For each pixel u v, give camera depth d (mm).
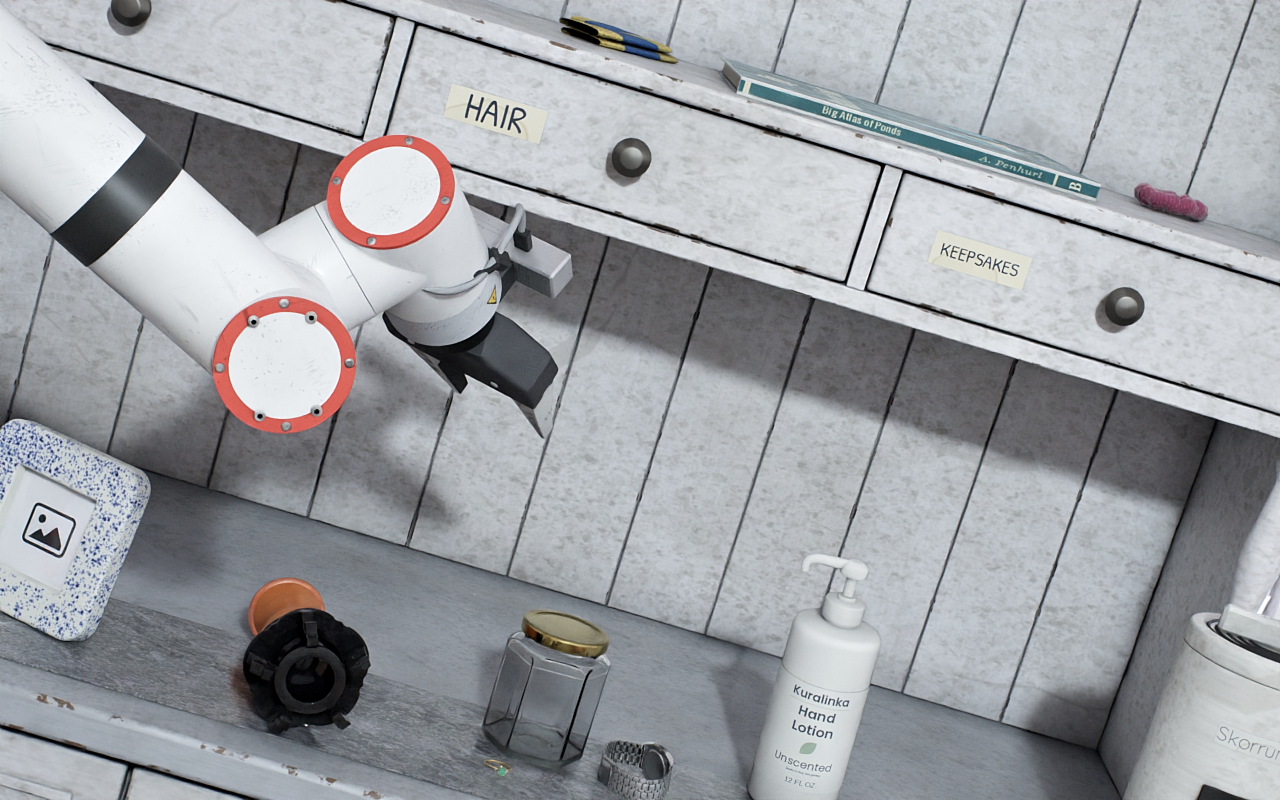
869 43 1921
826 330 1971
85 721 1467
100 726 1467
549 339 1979
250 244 1230
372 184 1334
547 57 1631
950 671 2029
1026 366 1972
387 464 2005
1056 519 1998
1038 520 1999
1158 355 1671
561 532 2013
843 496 2000
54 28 1646
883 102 1930
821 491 1999
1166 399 1676
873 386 1979
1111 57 1918
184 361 1992
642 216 1661
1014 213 1653
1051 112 1928
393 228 1318
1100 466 1988
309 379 1230
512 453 2000
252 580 1810
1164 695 1596
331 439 2002
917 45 1920
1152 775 1581
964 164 1654
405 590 1901
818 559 1619
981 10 1913
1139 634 2019
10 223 1972
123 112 1950
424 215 1319
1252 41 1912
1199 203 1819
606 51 1705
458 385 1621
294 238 1333
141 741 1468
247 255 1224
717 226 1661
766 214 1658
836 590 2017
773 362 1978
